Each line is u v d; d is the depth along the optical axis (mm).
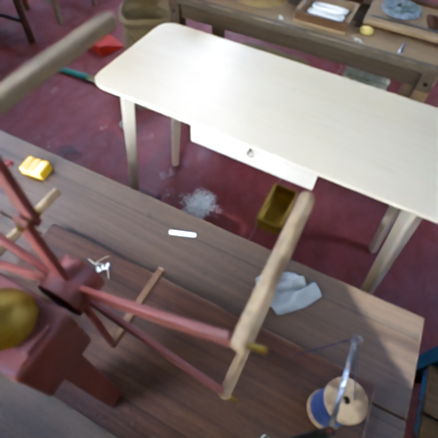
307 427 580
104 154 1958
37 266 371
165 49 1249
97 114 2145
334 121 1059
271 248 1653
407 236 1014
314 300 730
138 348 643
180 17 1672
